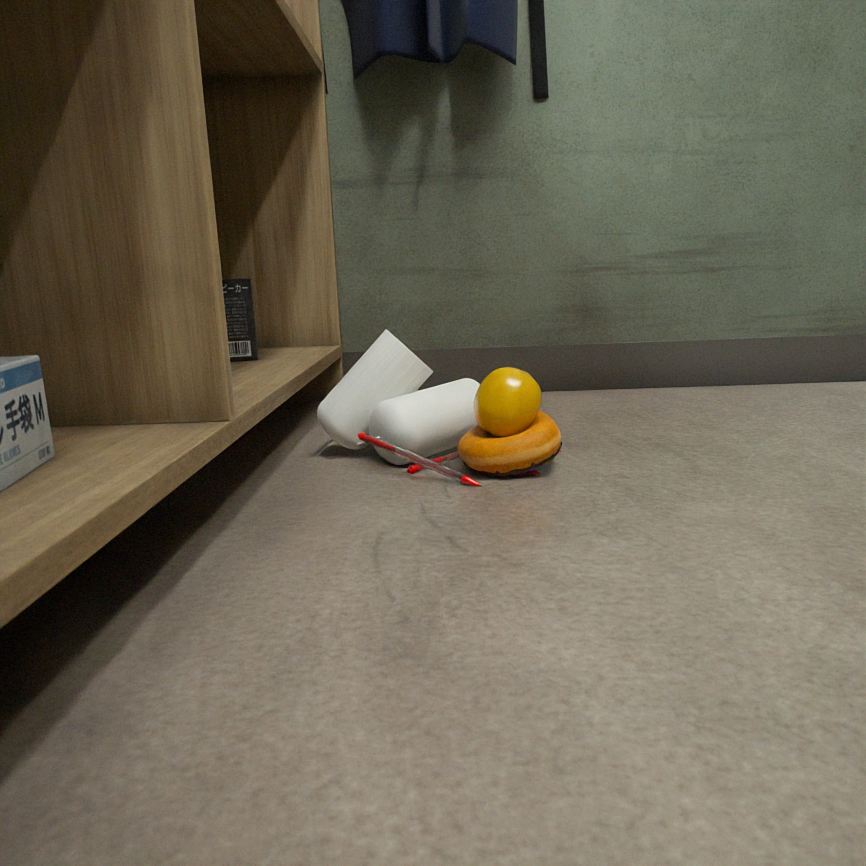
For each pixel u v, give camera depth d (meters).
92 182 0.510
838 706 0.313
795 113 1.039
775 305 1.100
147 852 0.247
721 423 0.866
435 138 1.056
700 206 1.070
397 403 0.714
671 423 0.877
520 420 0.662
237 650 0.380
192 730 0.314
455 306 1.110
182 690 0.345
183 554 0.516
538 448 0.655
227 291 0.921
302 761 0.291
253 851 0.246
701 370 1.122
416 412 0.712
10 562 0.283
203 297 0.526
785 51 1.021
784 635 0.374
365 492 0.646
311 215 1.065
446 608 0.418
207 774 0.285
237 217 1.068
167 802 0.271
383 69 1.037
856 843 0.240
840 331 1.107
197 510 0.613
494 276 1.099
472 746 0.296
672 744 0.293
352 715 0.320
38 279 0.526
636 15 1.014
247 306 0.931
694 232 1.078
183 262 0.521
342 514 0.589
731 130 1.046
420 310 1.113
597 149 1.055
